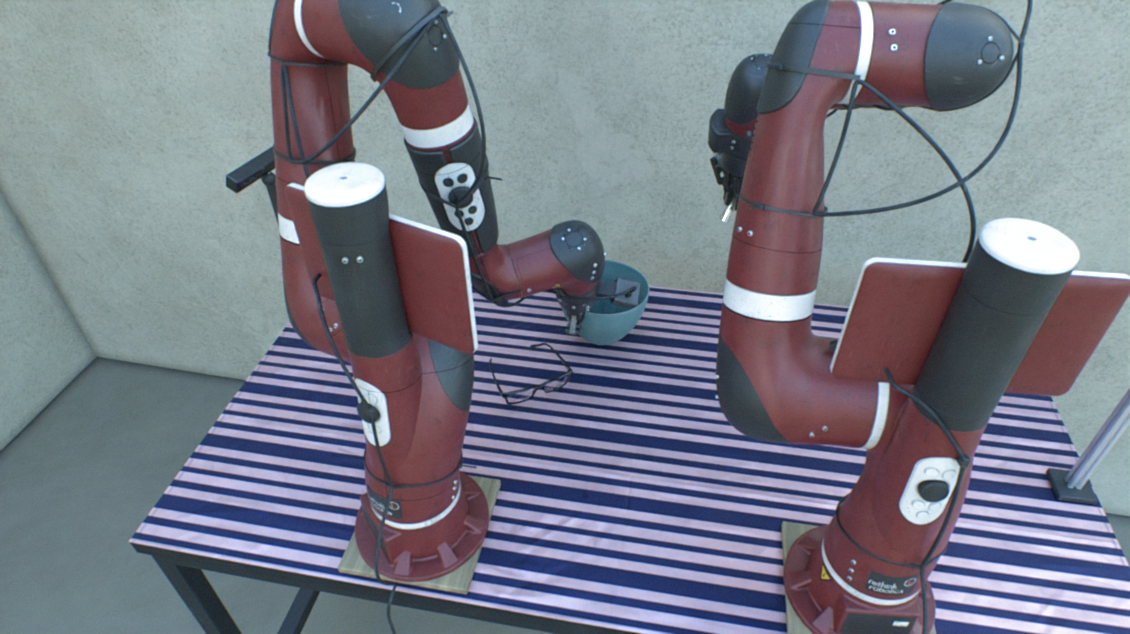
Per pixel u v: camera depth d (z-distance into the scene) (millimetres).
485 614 1045
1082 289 680
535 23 1515
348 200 705
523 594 1043
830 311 1535
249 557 1092
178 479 1207
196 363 2531
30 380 2368
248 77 1744
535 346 1439
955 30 693
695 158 1635
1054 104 1399
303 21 798
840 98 742
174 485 1197
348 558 1074
